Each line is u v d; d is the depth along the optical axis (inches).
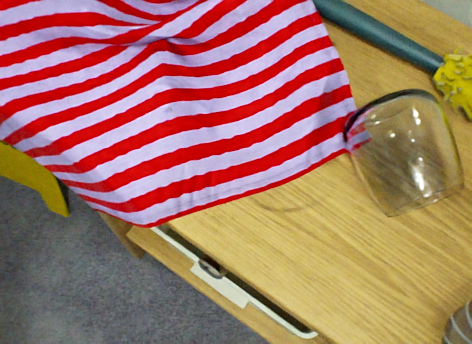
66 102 22.06
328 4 21.98
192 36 21.39
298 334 36.80
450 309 19.30
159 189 20.66
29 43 22.75
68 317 50.20
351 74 22.59
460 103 20.96
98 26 20.83
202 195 20.72
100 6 21.21
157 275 51.49
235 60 22.39
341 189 20.87
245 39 22.26
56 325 49.96
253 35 22.15
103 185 21.59
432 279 19.67
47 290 51.06
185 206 20.56
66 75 22.59
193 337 49.53
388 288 19.57
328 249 20.07
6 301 50.73
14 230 53.07
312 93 20.65
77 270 51.69
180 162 20.74
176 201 20.58
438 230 20.29
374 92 22.30
